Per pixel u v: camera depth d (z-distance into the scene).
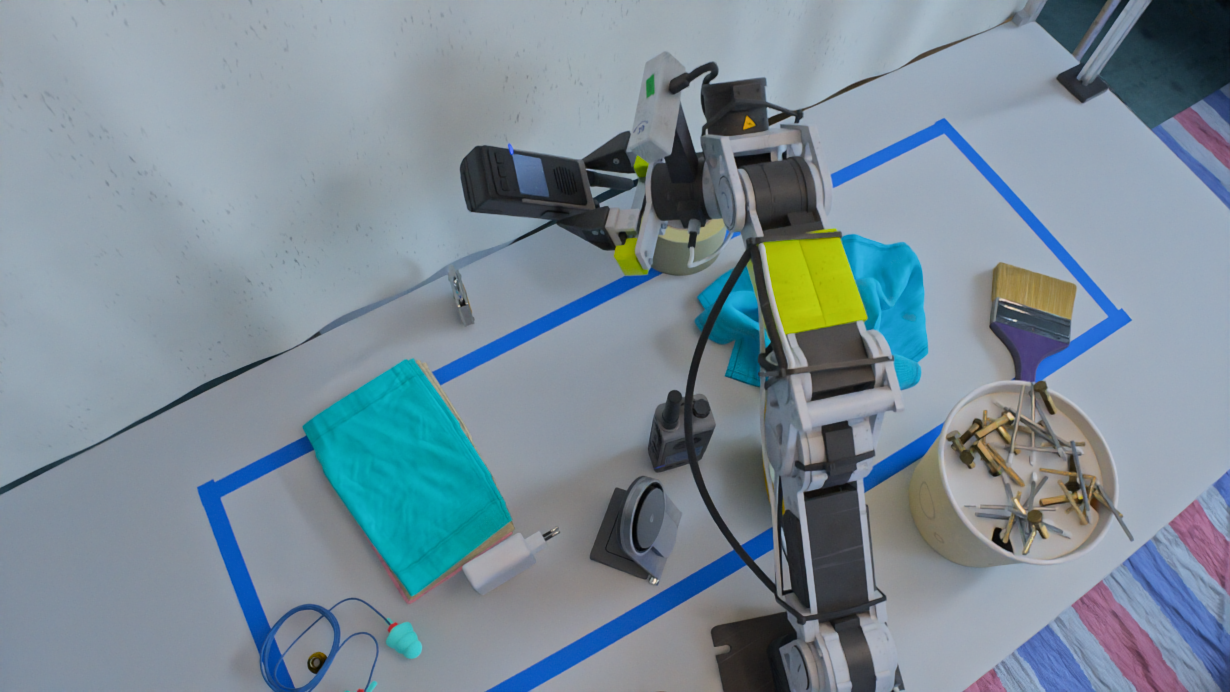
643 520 0.693
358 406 0.836
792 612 0.620
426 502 0.792
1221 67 2.255
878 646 0.600
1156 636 1.494
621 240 0.692
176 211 0.636
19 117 0.493
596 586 0.779
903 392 0.881
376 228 0.804
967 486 0.708
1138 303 0.943
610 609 0.770
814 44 0.957
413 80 0.676
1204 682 1.450
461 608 0.766
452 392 0.869
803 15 0.902
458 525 0.782
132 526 0.791
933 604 0.776
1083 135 1.067
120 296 0.687
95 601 0.754
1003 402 0.747
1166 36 2.305
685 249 0.888
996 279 0.937
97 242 0.621
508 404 0.865
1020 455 0.723
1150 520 0.818
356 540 0.793
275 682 0.728
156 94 0.542
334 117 0.653
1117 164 1.045
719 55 0.868
